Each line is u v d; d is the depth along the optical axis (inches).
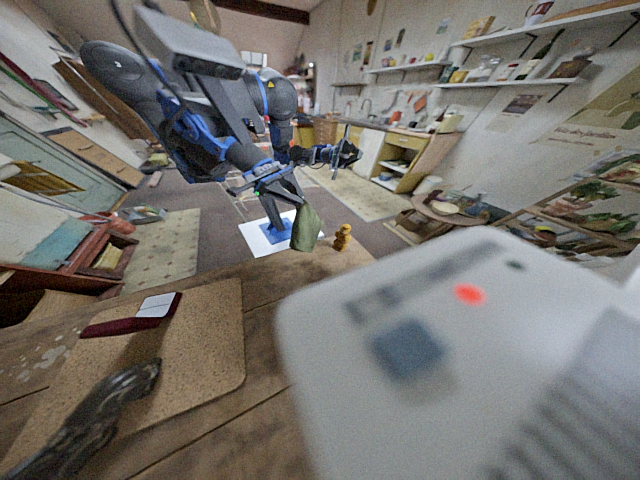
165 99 6.13
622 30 33.28
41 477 4.88
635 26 32.20
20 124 50.99
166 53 4.41
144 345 8.63
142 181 89.27
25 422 6.64
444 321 2.07
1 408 6.91
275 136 19.36
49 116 61.34
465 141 63.58
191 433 6.54
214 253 50.12
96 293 37.93
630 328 2.02
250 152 7.85
